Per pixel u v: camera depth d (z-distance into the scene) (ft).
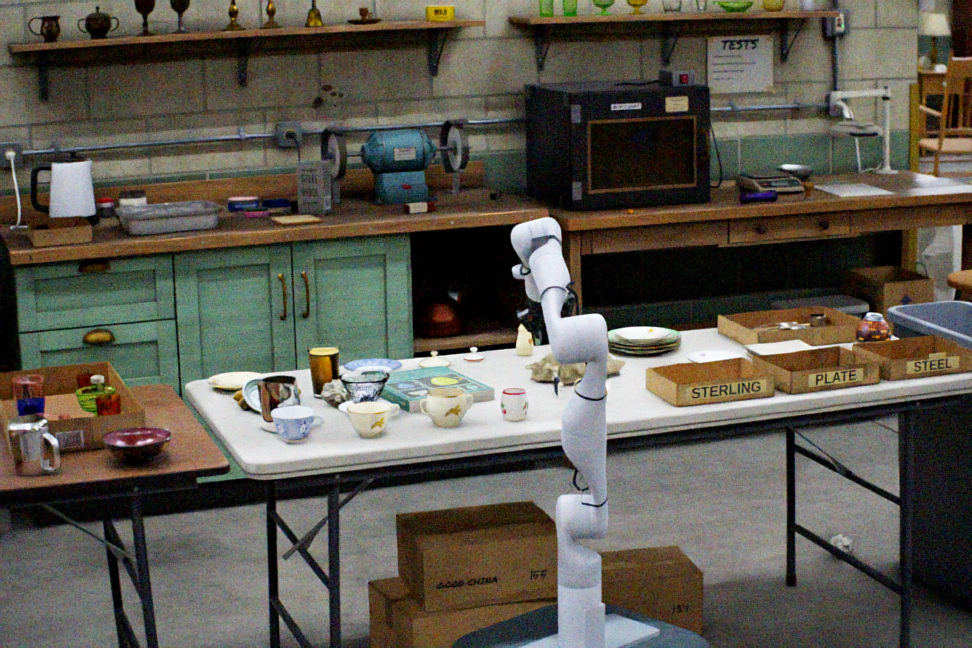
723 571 16.849
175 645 15.242
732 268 22.657
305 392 13.930
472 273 21.384
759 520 18.290
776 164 22.593
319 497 19.348
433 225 18.928
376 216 19.097
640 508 18.781
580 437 11.896
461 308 20.704
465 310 20.759
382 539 17.965
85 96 19.470
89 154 19.610
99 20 18.840
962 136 48.028
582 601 12.349
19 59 19.128
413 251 21.076
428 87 20.824
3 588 16.587
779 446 20.905
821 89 22.612
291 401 12.752
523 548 14.025
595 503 12.180
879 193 20.990
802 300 22.176
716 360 13.983
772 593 16.238
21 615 15.902
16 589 16.566
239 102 20.090
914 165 23.293
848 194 20.930
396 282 19.056
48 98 19.326
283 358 18.787
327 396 13.419
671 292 22.427
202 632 15.541
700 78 21.999
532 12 21.083
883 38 22.785
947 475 15.666
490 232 20.873
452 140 20.436
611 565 15.173
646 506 18.842
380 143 19.858
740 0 21.978
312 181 19.250
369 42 20.475
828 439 21.137
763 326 15.820
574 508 12.243
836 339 15.183
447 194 20.594
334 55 20.365
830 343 15.174
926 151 48.625
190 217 18.383
